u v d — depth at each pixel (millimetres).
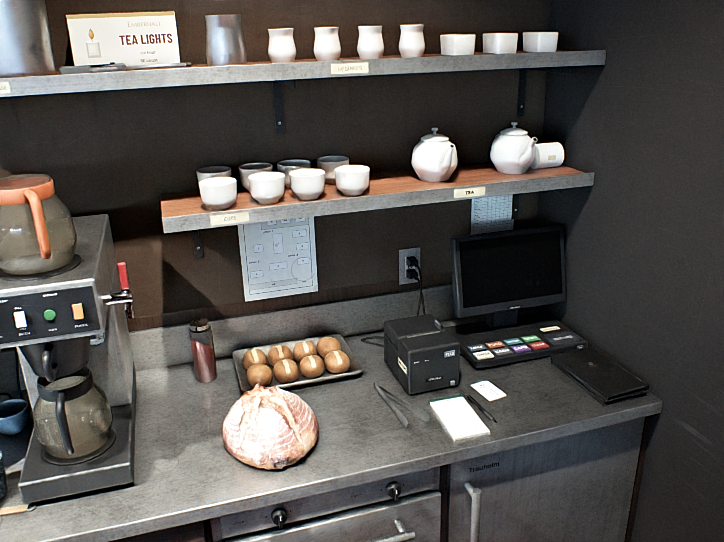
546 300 1917
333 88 1733
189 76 1359
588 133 1760
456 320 2077
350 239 1898
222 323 1849
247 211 1497
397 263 1972
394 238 1940
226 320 1849
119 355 1490
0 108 1506
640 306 1651
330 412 1606
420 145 1712
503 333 1916
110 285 1431
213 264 1796
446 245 2003
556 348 1830
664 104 1477
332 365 1760
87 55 1434
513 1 1803
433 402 1623
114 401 1524
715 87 1332
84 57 1434
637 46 1534
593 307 1844
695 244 1445
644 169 1570
